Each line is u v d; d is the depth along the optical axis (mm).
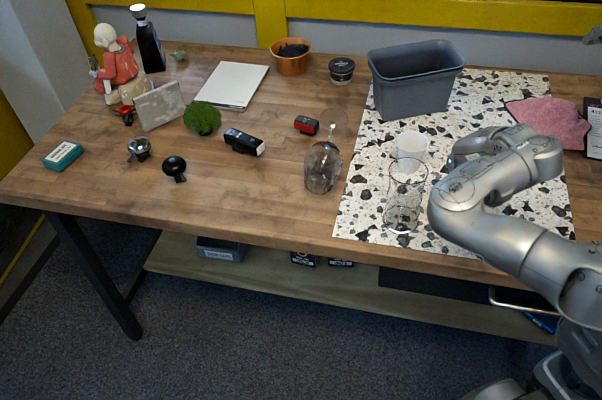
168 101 1197
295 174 1076
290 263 1624
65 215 1227
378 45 1473
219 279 1596
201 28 1579
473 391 875
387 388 1540
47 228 2084
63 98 1640
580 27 1272
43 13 1502
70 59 1646
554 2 1260
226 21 1538
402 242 930
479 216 578
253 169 1094
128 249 1981
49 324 1764
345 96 1265
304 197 1027
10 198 1093
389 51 1151
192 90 1321
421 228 951
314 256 1557
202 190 1057
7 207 1889
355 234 950
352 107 1231
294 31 1506
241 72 1354
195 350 1664
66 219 1233
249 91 1289
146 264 1653
